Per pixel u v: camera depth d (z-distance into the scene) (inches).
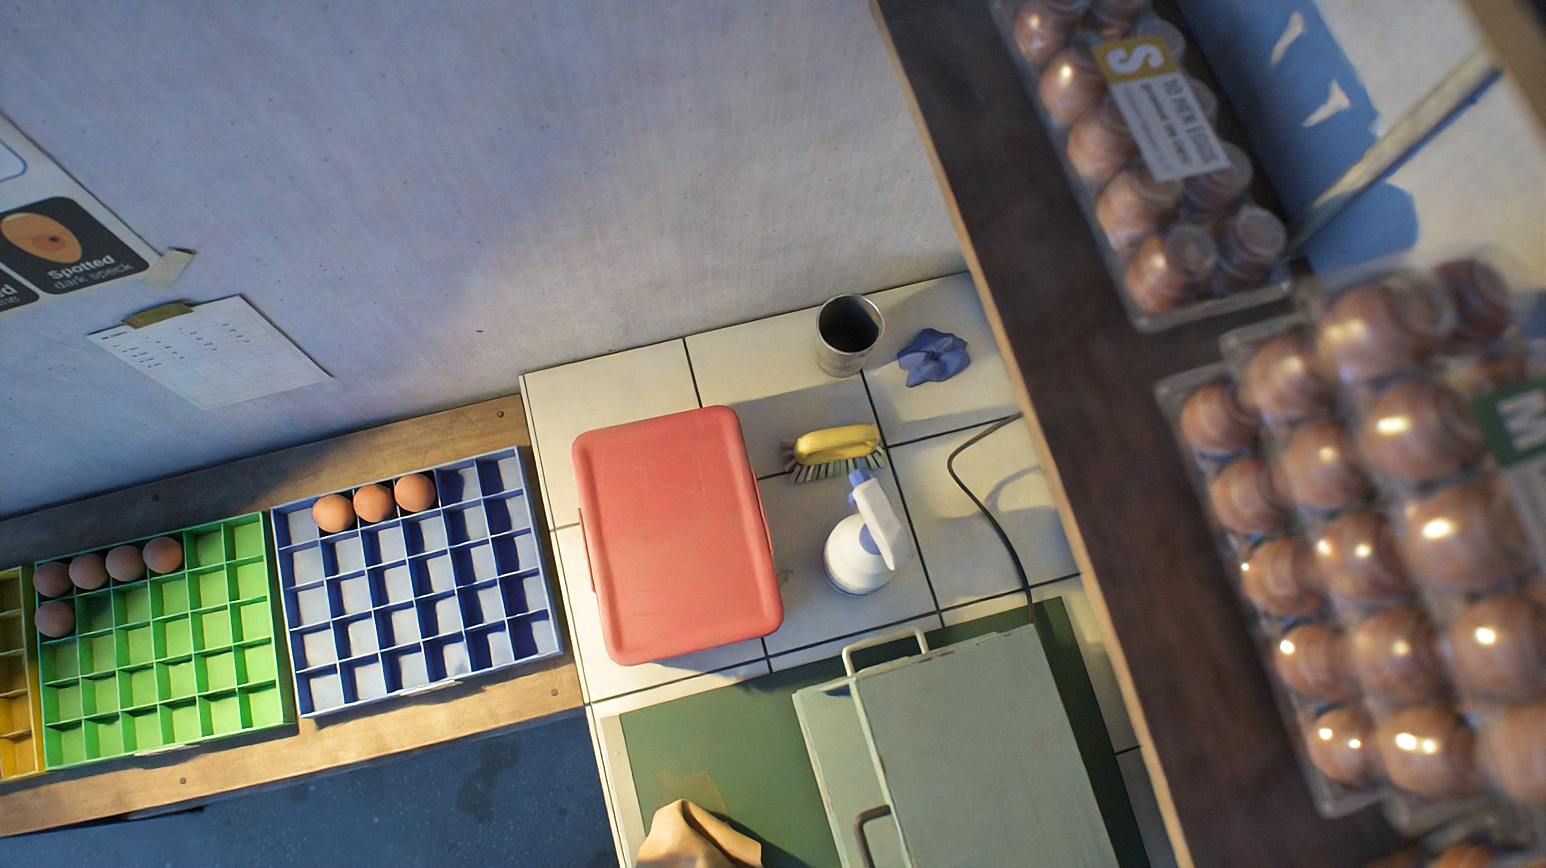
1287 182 22.55
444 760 68.91
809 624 39.78
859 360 40.82
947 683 29.54
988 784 28.63
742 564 37.06
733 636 36.09
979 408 42.84
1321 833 18.39
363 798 67.94
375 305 34.12
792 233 37.20
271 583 40.48
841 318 42.45
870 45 27.21
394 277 32.64
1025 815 28.36
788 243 37.93
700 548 37.23
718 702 38.60
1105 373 21.42
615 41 24.38
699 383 43.03
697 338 43.71
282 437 43.26
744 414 42.60
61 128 21.42
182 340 32.42
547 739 69.50
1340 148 20.44
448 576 41.62
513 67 24.30
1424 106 16.98
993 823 28.28
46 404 33.97
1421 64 17.47
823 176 33.66
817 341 41.02
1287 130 22.03
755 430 42.37
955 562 40.68
